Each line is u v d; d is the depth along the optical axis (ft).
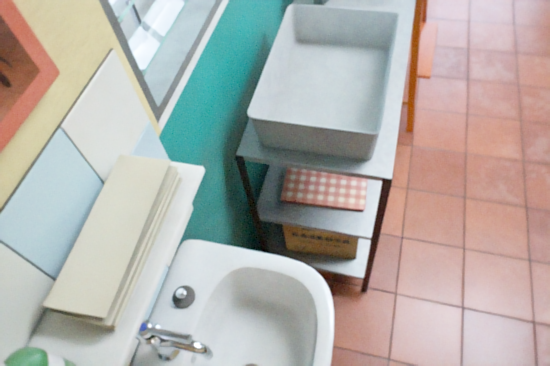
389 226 6.104
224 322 3.153
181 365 2.645
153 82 2.750
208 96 3.236
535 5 8.493
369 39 4.247
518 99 7.192
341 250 5.244
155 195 1.949
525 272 5.565
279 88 4.104
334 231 4.441
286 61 4.255
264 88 3.713
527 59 7.689
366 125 3.767
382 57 4.230
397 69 4.128
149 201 1.939
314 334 2.904
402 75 4.077
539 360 4.980
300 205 4.638
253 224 5.121
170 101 2.757
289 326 3.139
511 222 5.970
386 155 3.576
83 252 1.830
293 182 4.742
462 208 6.158
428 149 6.788
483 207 6.137
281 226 5.740
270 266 2.946
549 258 5.639
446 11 8.636
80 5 1.797
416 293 5.540
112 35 2.030
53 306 1.695
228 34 3.429
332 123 3.815
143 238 1.877
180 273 2.975
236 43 3.634
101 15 1.933
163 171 2.021
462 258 5.745
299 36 4.424
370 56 4.254
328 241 5.108
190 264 3.006
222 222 4.005
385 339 5.261
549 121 6.880
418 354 5.133
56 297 1.716
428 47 6.572
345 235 4.453
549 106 7.050
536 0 8.575
